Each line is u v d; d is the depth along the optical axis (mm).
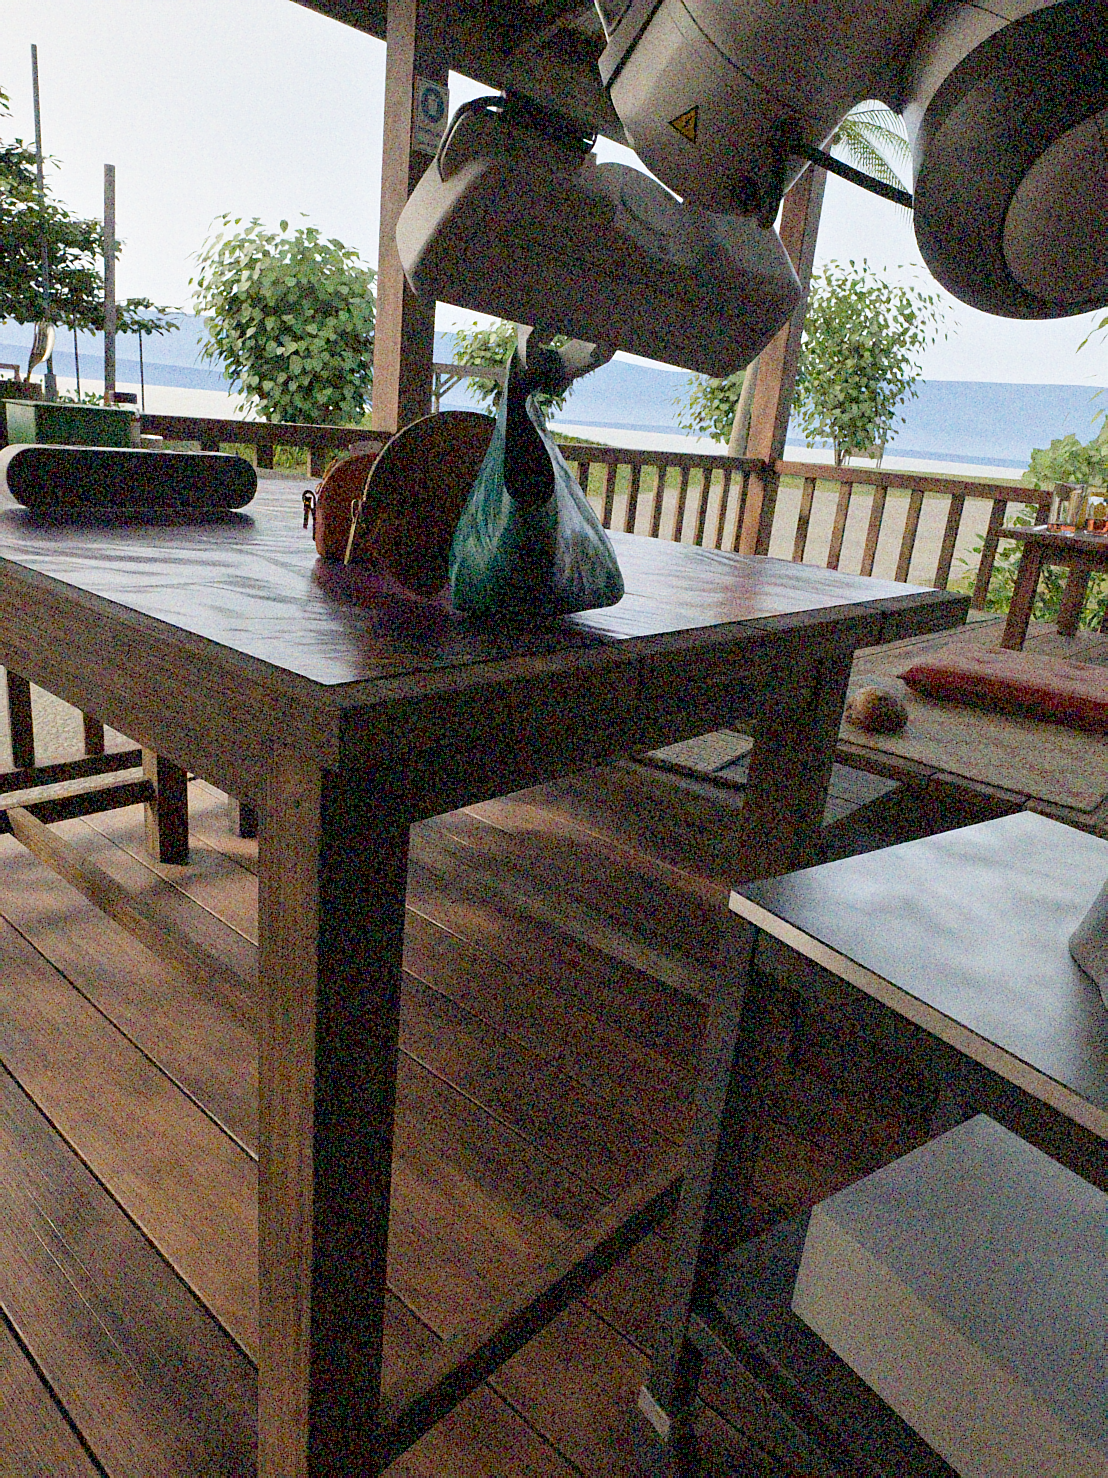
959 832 825
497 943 1682
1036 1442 594
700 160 387
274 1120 581
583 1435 872
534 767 619
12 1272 976
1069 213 307
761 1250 812
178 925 1641
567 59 3552
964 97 309
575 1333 971
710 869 2052
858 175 389
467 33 3213
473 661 473
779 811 938
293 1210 584
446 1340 772
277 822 523
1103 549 2102
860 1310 699
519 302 457
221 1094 1256
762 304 493
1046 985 593
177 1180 1112
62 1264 991
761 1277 786
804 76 361
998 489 3022
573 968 1627
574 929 1550
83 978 1470
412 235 428
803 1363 715
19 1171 1102
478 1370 776
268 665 435
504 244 427
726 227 463
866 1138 1289
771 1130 1288
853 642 727
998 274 331
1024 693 1775
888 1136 1296
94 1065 1286
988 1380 618
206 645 459
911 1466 647
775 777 935
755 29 352
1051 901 710
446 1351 763
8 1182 1085
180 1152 1153
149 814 1846
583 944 1707
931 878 729
